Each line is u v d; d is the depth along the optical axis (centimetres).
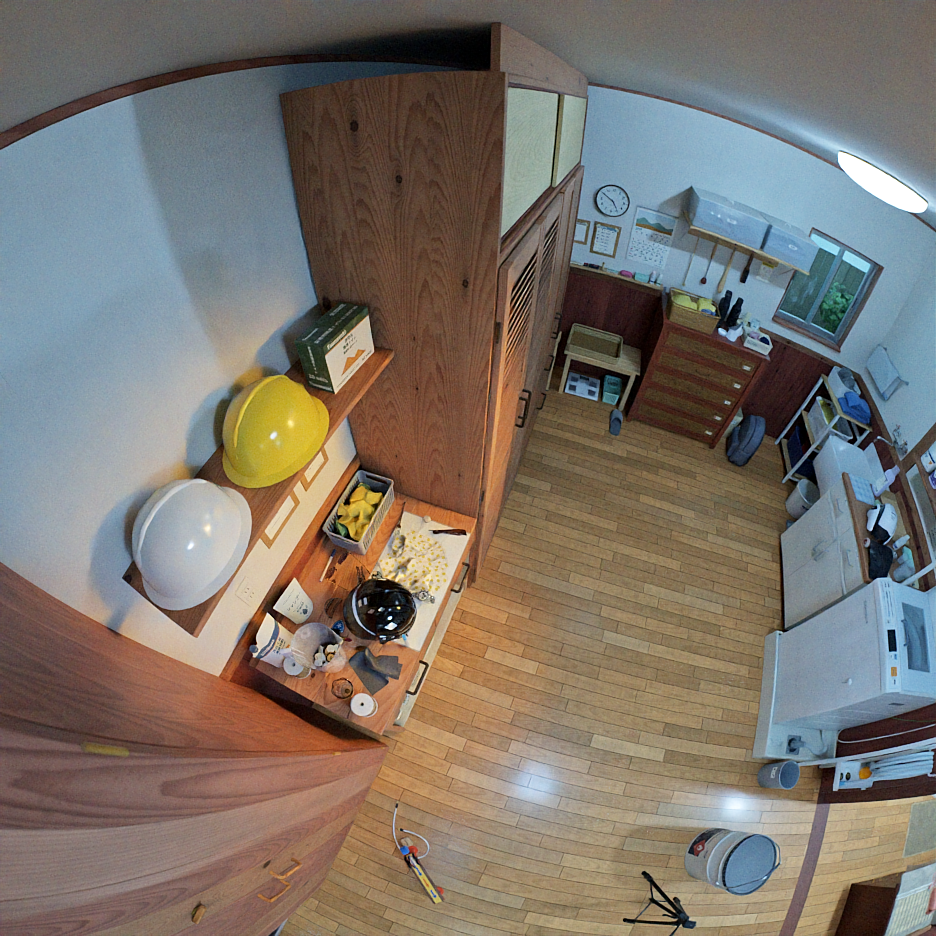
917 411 145.0
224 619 107.4
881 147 32.3
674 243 229.0
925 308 132.2
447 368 110.0
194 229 61.9
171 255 59.7
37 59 9.5
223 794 41.6
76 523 55.5
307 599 136.5
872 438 192.4
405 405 128.7
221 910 41.1
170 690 56.3
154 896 24.8
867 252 152.2
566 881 125.2
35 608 38.2
